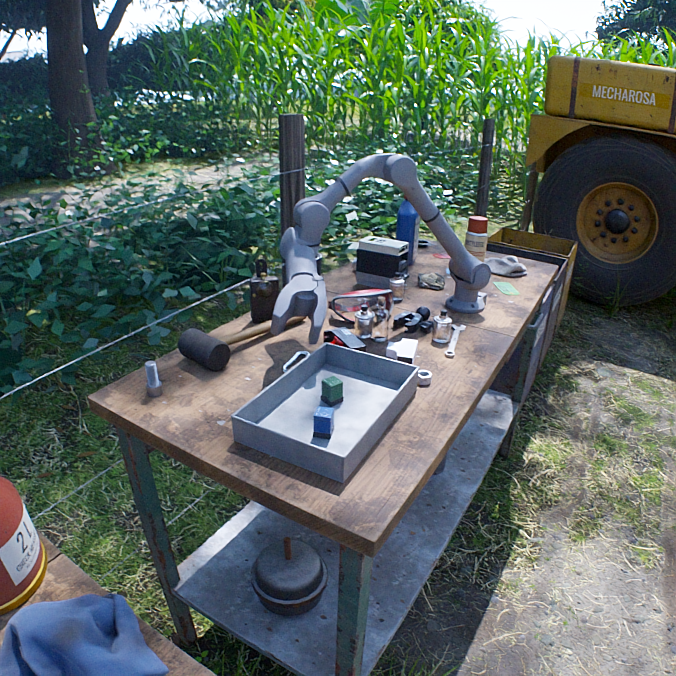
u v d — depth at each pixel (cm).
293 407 88.6
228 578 119.3
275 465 74.9
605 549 160.1
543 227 367.8
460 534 170.0
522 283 152.9
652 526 168.1
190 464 77.9
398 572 122.5
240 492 73.3
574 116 323.7
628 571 150.3
